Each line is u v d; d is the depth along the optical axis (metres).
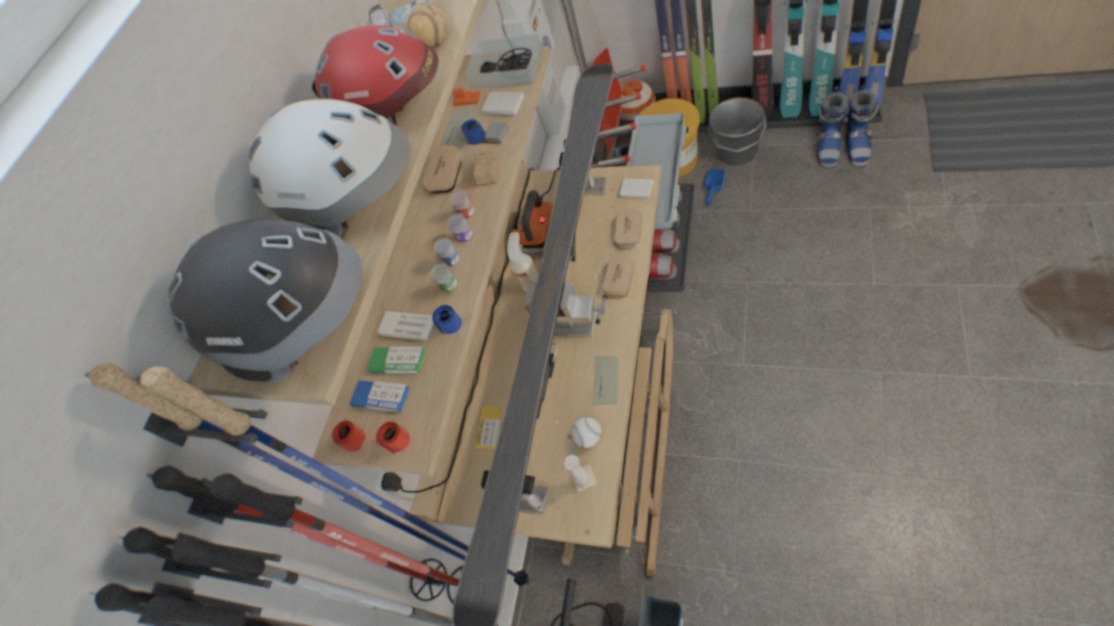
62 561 0.765
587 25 2.821
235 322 0.773
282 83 1.087
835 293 2.504
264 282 0.768
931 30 2.691
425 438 1.144
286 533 1.123
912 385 2.252
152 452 0.874
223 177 0.975
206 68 0.941
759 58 2.798
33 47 0.813
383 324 1.285
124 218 0.828
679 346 2.556
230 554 0.823
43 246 0.737
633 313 1.695
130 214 0.835
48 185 0.740
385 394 1.197
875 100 2.639
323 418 1.209
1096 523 1.913
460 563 1.772
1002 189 2.553
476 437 1.608
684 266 2.724
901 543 2.013
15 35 0.793
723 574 2.095
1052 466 2.018
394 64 1.023
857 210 2.671
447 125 1.575
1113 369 2.117
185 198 0.913
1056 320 2.242
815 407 2.298
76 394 0.776
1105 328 2.187
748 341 2.493
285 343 0.789
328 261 0.815
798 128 2.974
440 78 1.143
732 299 2.604
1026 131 2.657
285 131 0.896
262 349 0.792
